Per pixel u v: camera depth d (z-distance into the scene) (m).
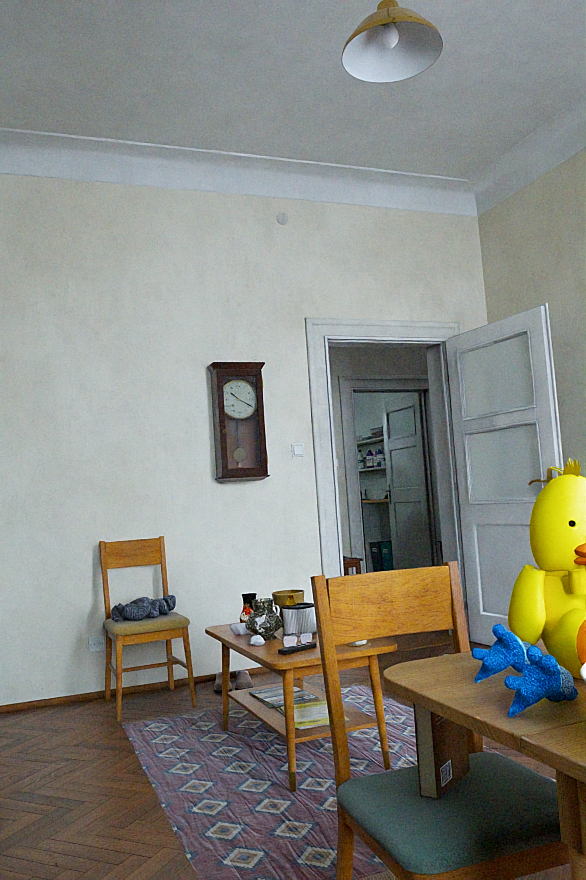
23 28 3.133
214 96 3.780
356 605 1.628
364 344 4.964
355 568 6.591
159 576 4.195
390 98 3.910
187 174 4.475
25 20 3.082
